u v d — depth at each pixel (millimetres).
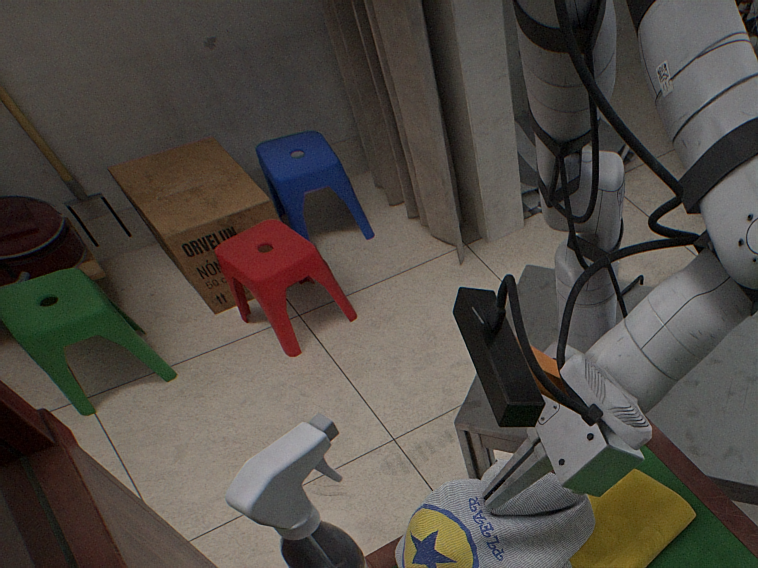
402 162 2175
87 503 508
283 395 1926
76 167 2010
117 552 488
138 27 1888
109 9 1840
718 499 771
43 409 553
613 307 998
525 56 633
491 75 1889
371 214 2344
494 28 1813
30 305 1748
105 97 1943
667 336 517
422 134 1968
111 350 2005
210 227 1911
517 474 627
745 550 736
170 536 670
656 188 2427
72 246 1928
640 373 534
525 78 667
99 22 1846
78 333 1747
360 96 2061
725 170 459
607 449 543
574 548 717
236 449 1827
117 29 1871
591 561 721
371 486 1766
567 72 624
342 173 2106
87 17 1830
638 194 2410
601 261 524
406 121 1957
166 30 1920
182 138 2093
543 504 701
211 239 1933
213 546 1674
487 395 484
